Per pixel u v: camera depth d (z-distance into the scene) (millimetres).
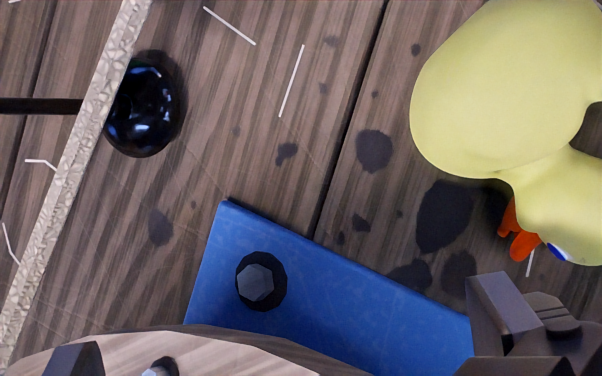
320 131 484
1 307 577
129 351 382
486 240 449
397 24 465
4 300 576
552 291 437
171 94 510
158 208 527
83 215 549
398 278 467
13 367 408
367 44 473
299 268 484
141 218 532
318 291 480
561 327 177
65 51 550
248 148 502
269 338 370
